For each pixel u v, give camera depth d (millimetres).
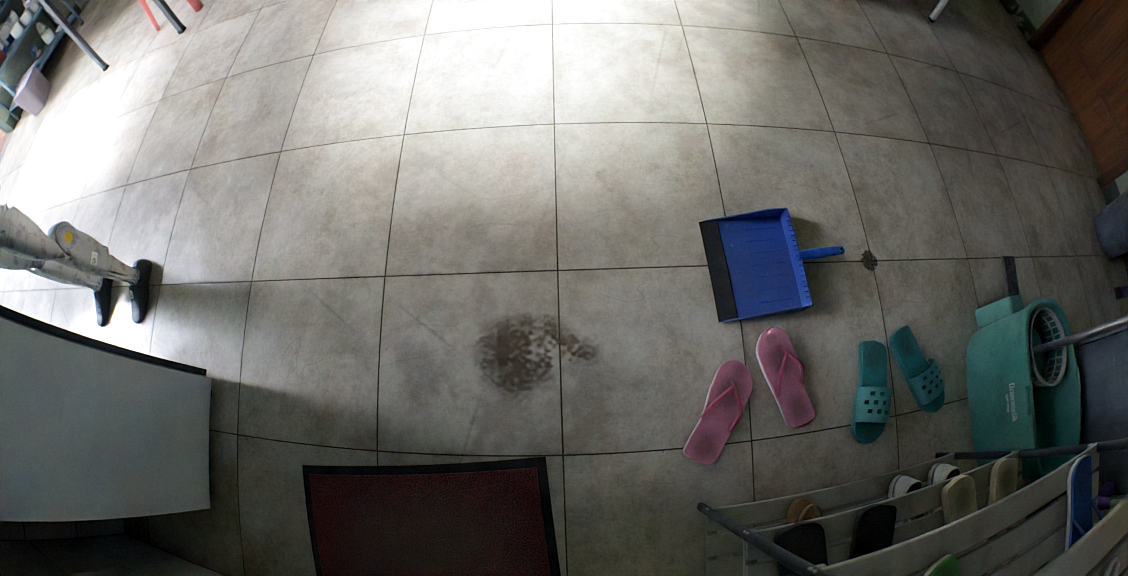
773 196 1071
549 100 1164
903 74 1234
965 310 967
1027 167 1131
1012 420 706
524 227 1048
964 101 1213
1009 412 722
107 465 516
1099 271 993
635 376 940
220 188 1108
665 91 1174
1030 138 1180
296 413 912
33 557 345
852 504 831
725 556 812
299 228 1058
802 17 1300
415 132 1140
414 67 1218
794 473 863
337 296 1000
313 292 1003
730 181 1084
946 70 1261
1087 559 160
